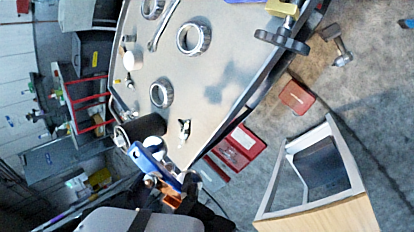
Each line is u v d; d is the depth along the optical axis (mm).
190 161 359
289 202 1135
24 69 1239
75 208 890
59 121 2256
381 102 571
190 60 301
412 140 458
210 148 514
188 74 314
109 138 3186
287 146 866
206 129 329
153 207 2540
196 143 359
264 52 217
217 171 1438
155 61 361
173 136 402
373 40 515
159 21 317
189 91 326
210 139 304
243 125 1173
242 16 216
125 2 350
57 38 1417
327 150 625
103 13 1723
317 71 787
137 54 372
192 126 351
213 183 1472
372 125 633
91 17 1250
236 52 243
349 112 719
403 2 324
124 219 87
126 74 460
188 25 257
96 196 1066
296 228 341
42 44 1285
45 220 3381
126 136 308
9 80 1112
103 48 1582
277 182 617
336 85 736
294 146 825
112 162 3963
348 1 529
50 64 1549
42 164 1917
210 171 1442
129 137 314
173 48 317
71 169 3334
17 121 1463
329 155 622
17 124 1481
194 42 283
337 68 704
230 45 245
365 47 559
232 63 253
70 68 1881
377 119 605
